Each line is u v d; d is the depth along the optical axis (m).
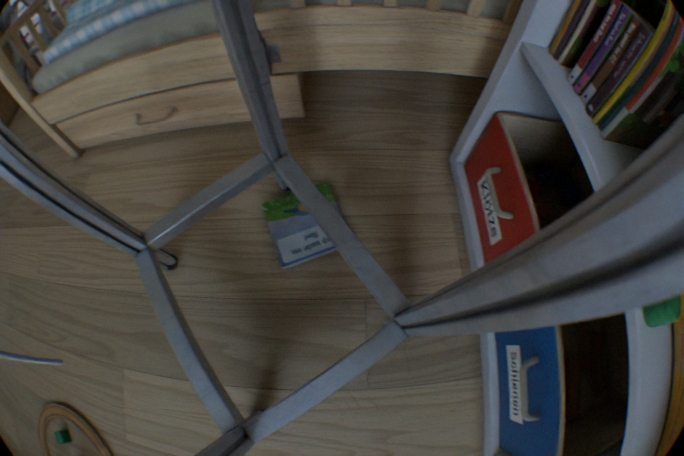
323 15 0.449
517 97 0.463
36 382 0.460
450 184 0.695
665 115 0.192
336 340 0.556
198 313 0.576
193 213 0.522
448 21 0.450
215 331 0.561
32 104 0.493
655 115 0.200
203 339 0.554
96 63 0.493
